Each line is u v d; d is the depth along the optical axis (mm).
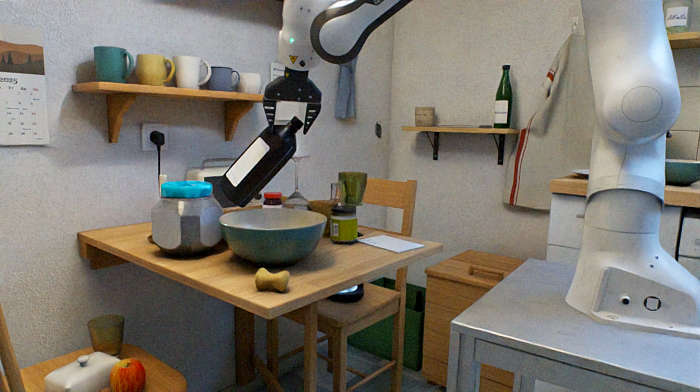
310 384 1303
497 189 2079
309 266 1032
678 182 1232
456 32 2121
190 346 1627
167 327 1549
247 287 890
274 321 1708
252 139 1731
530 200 1946
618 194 723
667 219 1184
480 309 773
